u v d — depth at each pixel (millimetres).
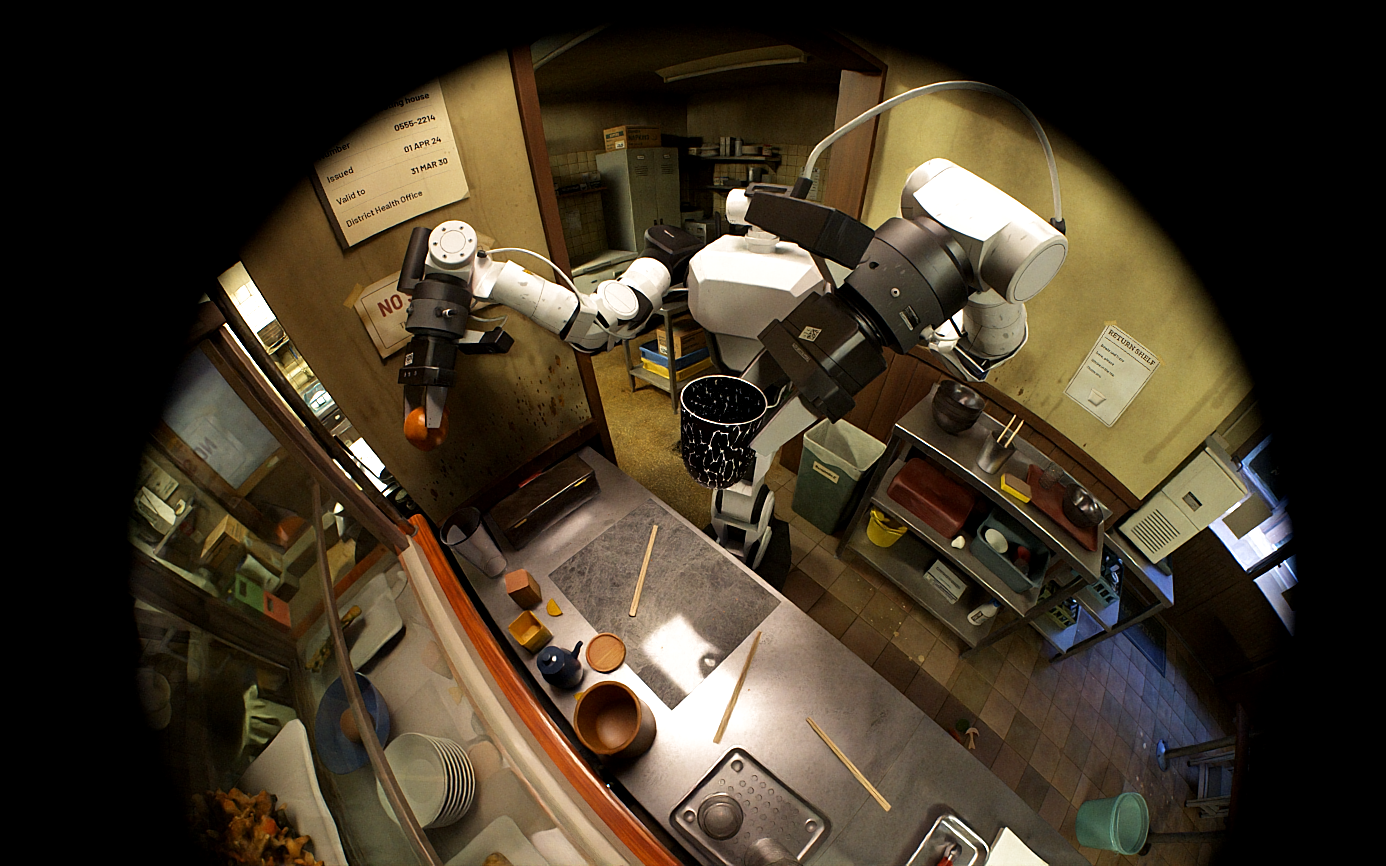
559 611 640
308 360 297
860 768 514
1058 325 678
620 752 426
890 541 1618
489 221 356
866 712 556
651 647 612
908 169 622
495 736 334
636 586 668
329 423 1589
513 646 612
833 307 208
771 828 470
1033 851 412
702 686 582
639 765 522
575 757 365
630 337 549
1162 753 1167
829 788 501
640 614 641
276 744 124
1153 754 1187
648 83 1251
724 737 543
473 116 203
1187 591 1369
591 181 1871
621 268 2418
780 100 1386
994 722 1404
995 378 969
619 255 2351
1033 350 797
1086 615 1654
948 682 1512
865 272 177
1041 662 1531
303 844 99
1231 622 1116
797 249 500
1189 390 449
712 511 1226
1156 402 559
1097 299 530
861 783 500
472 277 371
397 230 271
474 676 365
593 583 671
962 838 443
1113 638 1571
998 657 1558
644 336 3102
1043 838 420
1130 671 1455
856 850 453
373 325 345
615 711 533
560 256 476
